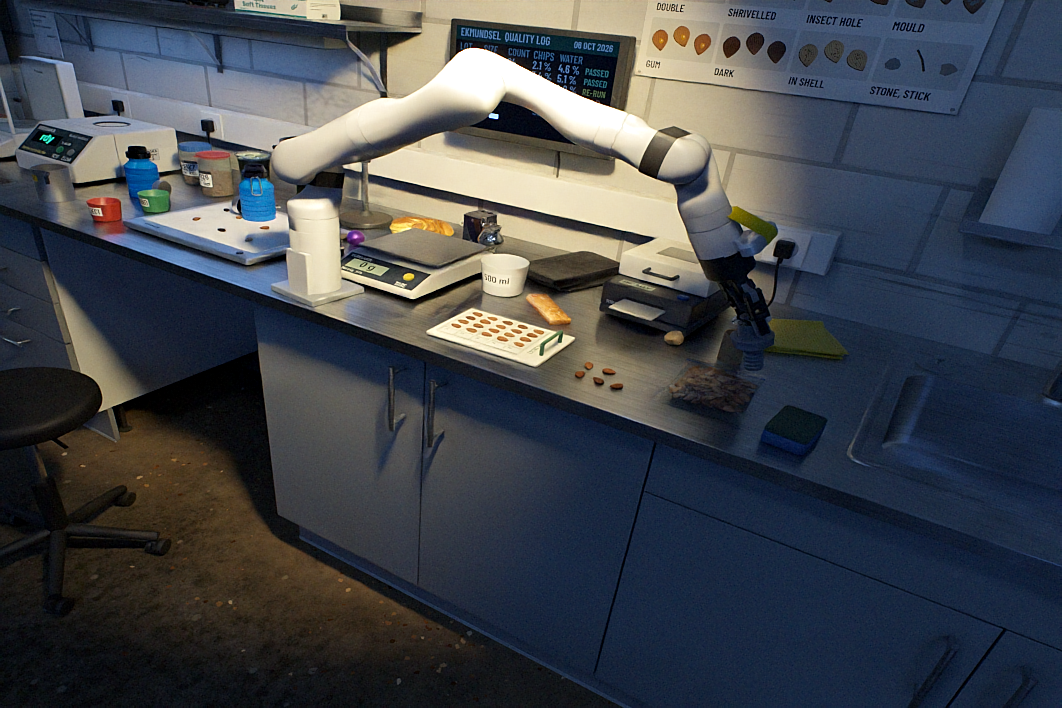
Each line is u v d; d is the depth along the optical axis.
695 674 1.324
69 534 1.801
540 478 1.305
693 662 1.313
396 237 1.616
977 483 1.288
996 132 1.280
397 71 1.860
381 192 2.069
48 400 1.582
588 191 1.677
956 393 1.312
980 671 1.024
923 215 1.395
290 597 1.783
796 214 1.514
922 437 1.370
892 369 1.328
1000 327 1.413
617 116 0.977
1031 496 1.265
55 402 1.577
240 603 1.753
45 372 1.689
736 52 1.429
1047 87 1.218
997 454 1.315
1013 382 1.321
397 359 1.360
